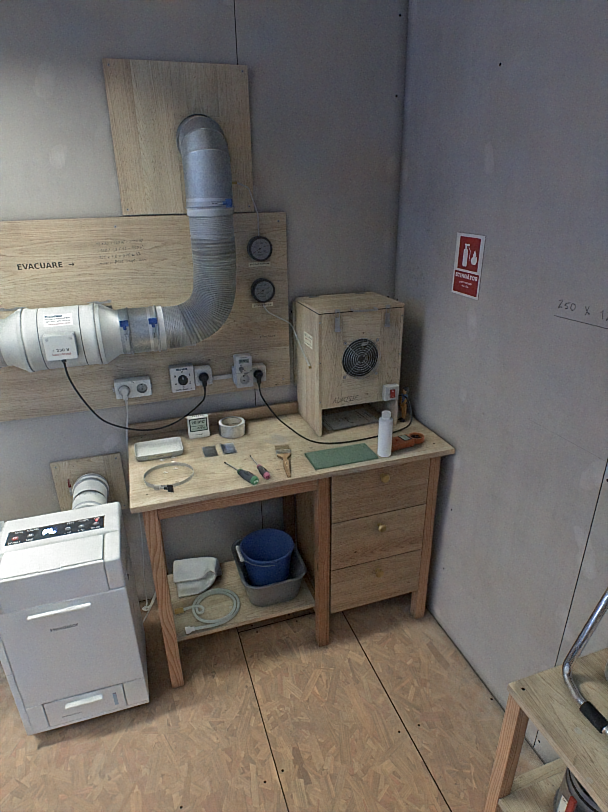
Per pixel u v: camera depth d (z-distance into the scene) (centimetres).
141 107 162.8
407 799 155.2
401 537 200.7
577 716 95.8
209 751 170.0
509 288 150.5
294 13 167.9
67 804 154.8
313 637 214.2
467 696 187.4
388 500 191.4
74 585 152.6
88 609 157.2
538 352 143.0
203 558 222.4
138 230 175.6
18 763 166.4
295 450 188.4
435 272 186.1
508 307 152.1
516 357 151.8
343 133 187.1
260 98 174.1
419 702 185.6
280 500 238.3
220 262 169.0
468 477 184.1
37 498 200.8
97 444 200.6
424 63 174.1
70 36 151.4
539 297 139.8
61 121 158.6
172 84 163.1
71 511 176.5
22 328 156.1
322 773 162.9
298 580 205.0
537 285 139.9
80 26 151.3
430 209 183.4
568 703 98.4
